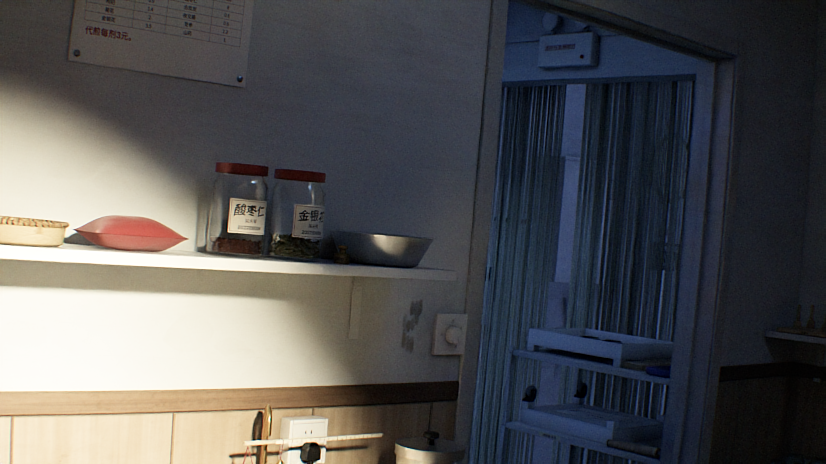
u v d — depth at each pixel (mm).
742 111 2935
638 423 3419
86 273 1732
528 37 4143
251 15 1900
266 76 1935
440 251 2239
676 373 3000
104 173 1742
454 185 2252
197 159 1856
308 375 2041
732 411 3019
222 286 1906
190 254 1726
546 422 3490
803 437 3179
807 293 3212
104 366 1763
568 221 5219
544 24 4037
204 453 1896
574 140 5543
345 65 2049
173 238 1677
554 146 4251
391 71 2123
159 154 1807
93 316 1745
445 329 2246
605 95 4055
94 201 1734
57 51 1670
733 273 2972
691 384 2959
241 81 1894
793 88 3139
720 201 2925
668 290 3805
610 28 2640
